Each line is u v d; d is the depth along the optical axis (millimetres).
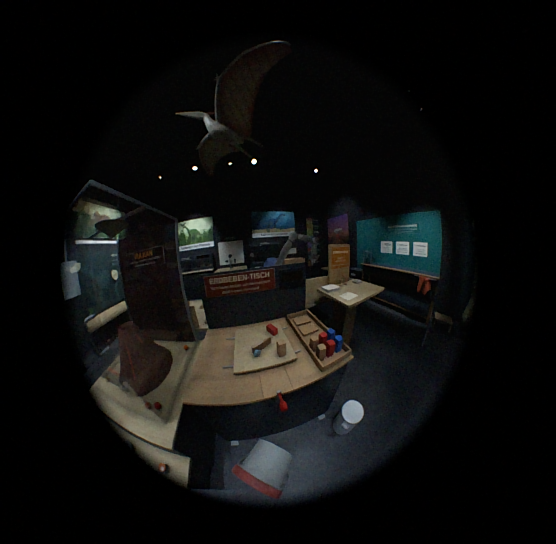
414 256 1310
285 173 3408
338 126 1335
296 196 4172
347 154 2091
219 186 3484
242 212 3815
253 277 879
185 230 3407
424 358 459
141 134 669
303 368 491
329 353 516
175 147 1437
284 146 2173
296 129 1633
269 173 3378
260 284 898
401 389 410
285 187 4026
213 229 3662
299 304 1010
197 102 745
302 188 4182
